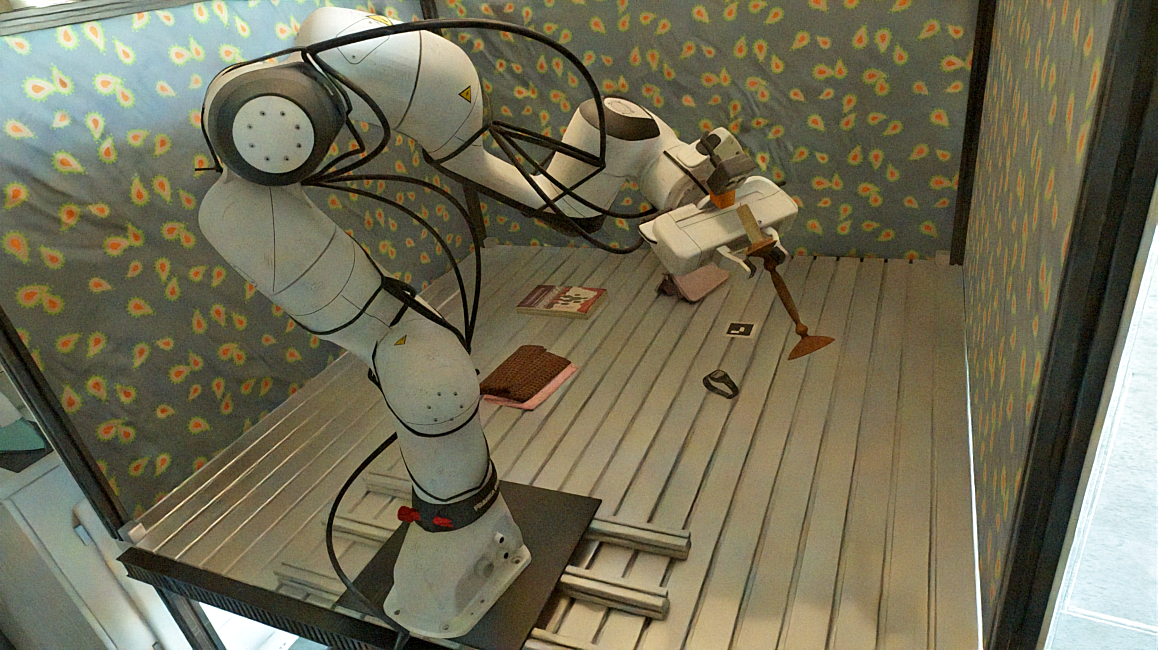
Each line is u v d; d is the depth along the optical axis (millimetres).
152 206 1271
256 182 659
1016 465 734
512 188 871
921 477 1102
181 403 1353
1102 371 443
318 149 662
